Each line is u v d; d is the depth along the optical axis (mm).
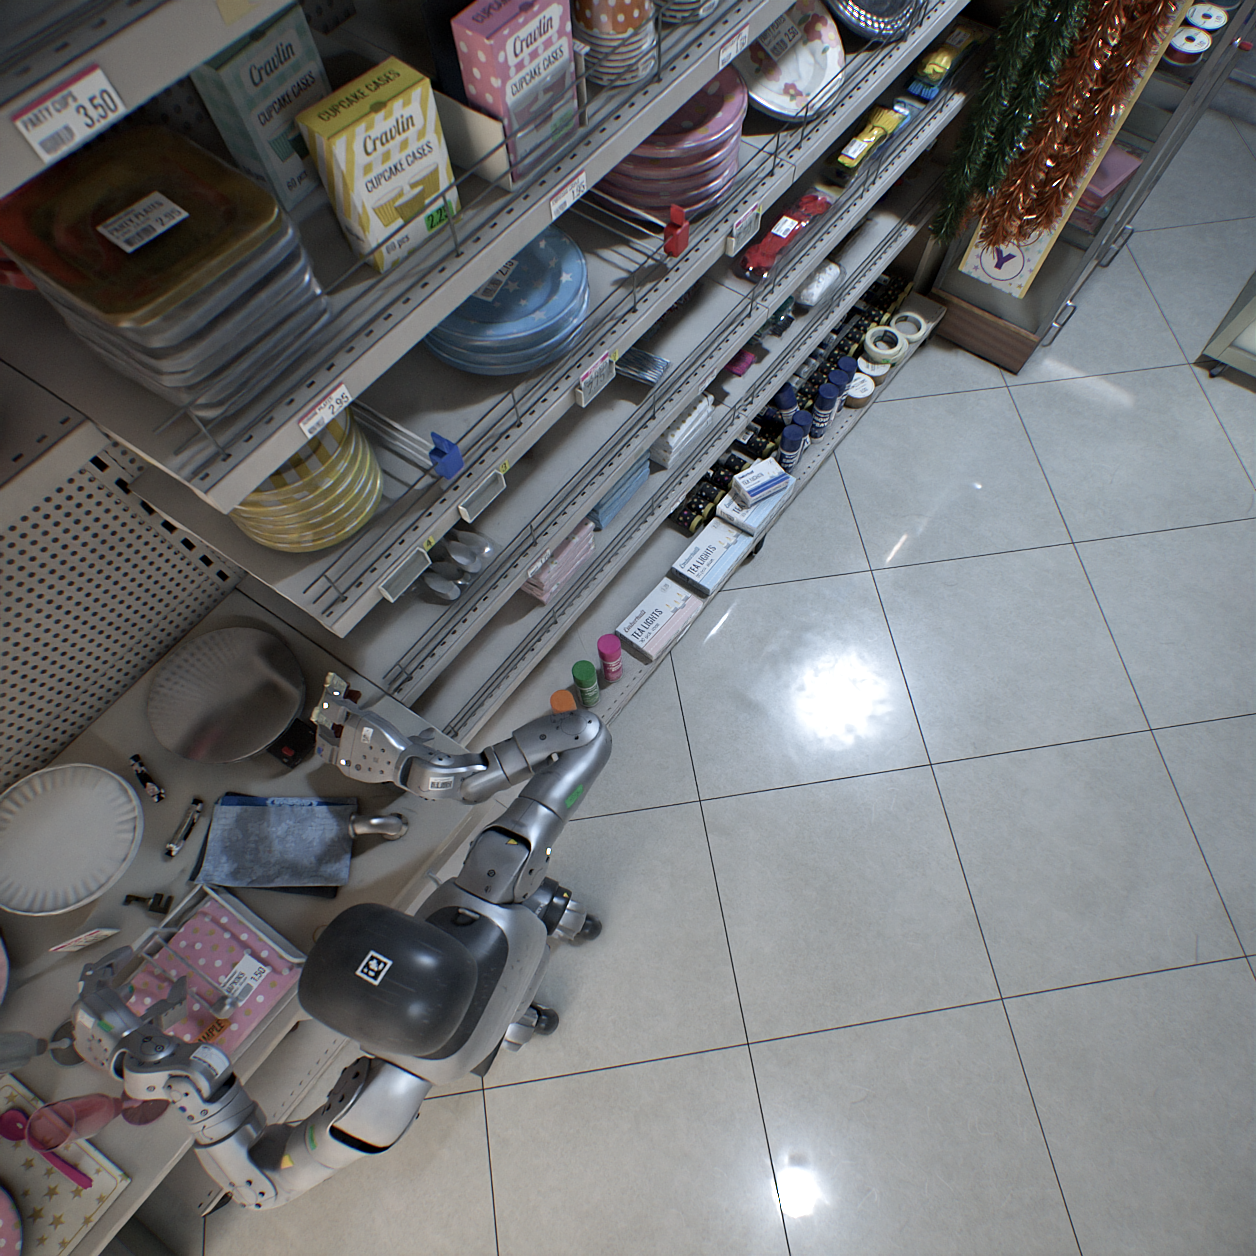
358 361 712
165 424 610
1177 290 2649
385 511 912
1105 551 2291
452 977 663
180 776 1154
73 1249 947
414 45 861
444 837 1124
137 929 1078
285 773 1156
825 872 1963
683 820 2008
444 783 941
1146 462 2402
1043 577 2259
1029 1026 1838
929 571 2264
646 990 1865
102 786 1076
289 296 655
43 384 701
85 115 437
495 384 1056
